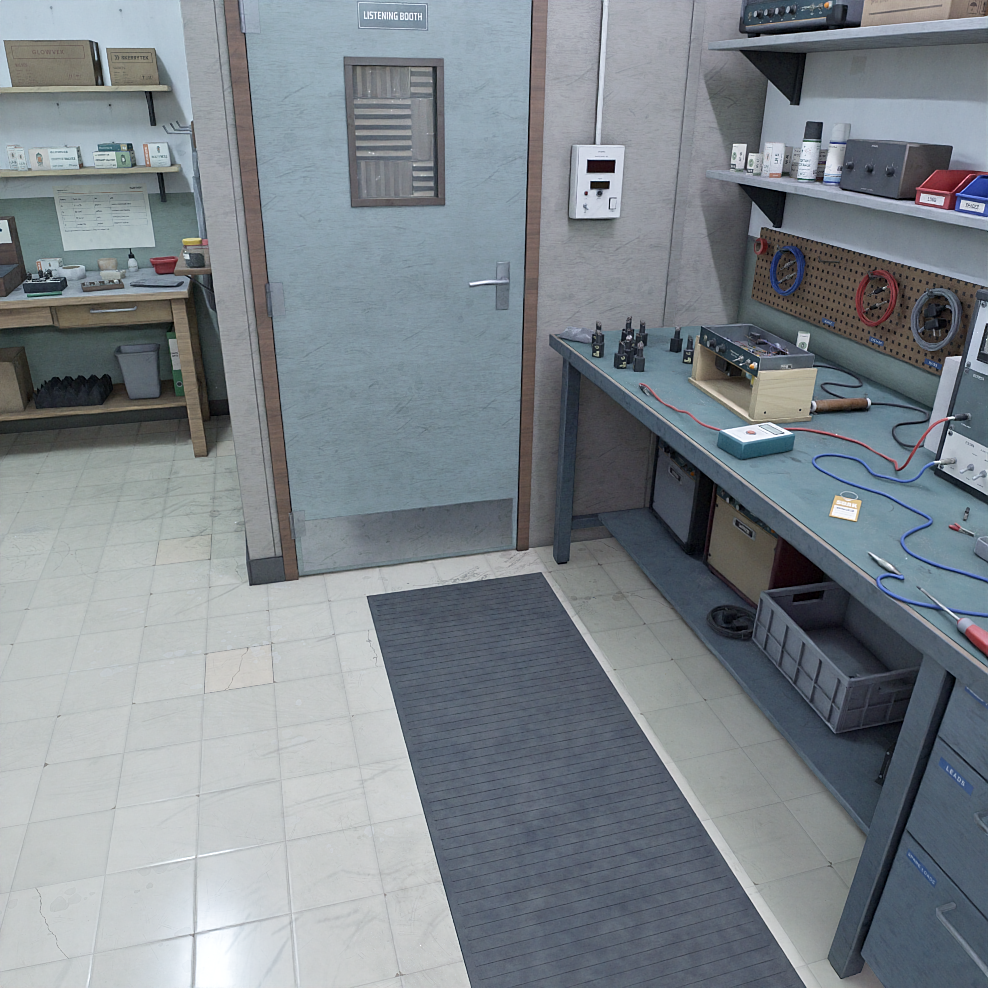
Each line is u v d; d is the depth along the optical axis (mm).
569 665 2508
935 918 1329
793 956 1650
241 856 1860
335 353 2632
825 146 2411
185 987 1573
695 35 2502
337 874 1822
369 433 2781
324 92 2300
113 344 4121
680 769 2127
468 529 3048
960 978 1284
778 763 2147
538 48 2395
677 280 2843
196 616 2722
